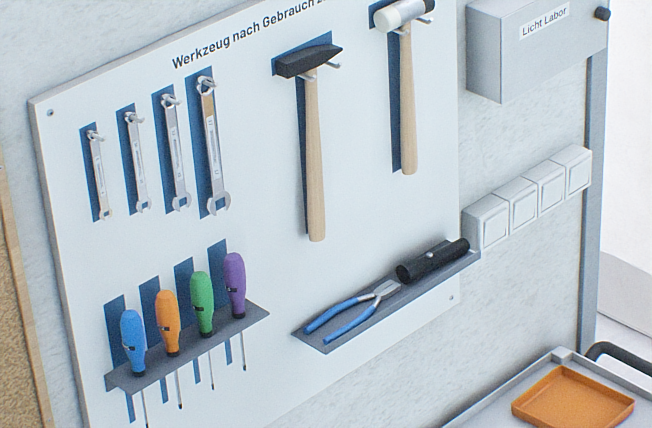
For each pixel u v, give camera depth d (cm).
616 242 445.8
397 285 255.7
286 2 221.2
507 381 301.3
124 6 204.0
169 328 222.2
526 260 290.3
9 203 200.2
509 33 249.4
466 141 264.6
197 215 224.7
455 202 265.5
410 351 275.7
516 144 274.8
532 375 300.4
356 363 263.1
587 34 264.2
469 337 286.7
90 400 223.4
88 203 209.7
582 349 314.0
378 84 241.1
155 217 219.1
